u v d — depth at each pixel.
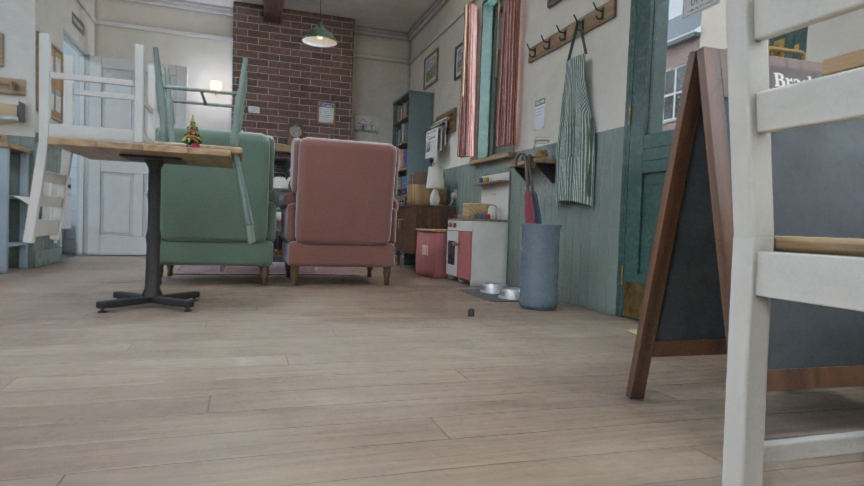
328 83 6.658
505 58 4.237
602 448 1.226
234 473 1.046
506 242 4.400
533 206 3.335
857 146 1.473
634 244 2.979
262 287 3.802
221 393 1.510
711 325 1.616
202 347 2.026
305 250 3.952
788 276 0.690
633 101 3.017
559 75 3.741
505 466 1.115
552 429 1.328
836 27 1.999
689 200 1.494
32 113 4.504
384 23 6.830
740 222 0.742
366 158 3.923
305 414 1.369
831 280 0.643
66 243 6.184
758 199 0.726
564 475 1.085
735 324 0.749
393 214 4.177
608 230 3.194
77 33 5.571
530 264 3.197
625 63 3.090
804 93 0.659
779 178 1.379
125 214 6.131
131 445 1.159
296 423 1.308
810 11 0.644
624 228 3.060
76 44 5.627
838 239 0.670
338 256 4.023
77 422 1.277
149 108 2.891
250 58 6.394
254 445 1.175
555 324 2.760
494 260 4.376
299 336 2.267
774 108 0.695
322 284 4.097
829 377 1.322
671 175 1.453
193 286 3.732
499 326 2.649
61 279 3.875
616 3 3.176
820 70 1.468
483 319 2.828
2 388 1.503
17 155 4.486
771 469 1.156
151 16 6.338
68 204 5.051
